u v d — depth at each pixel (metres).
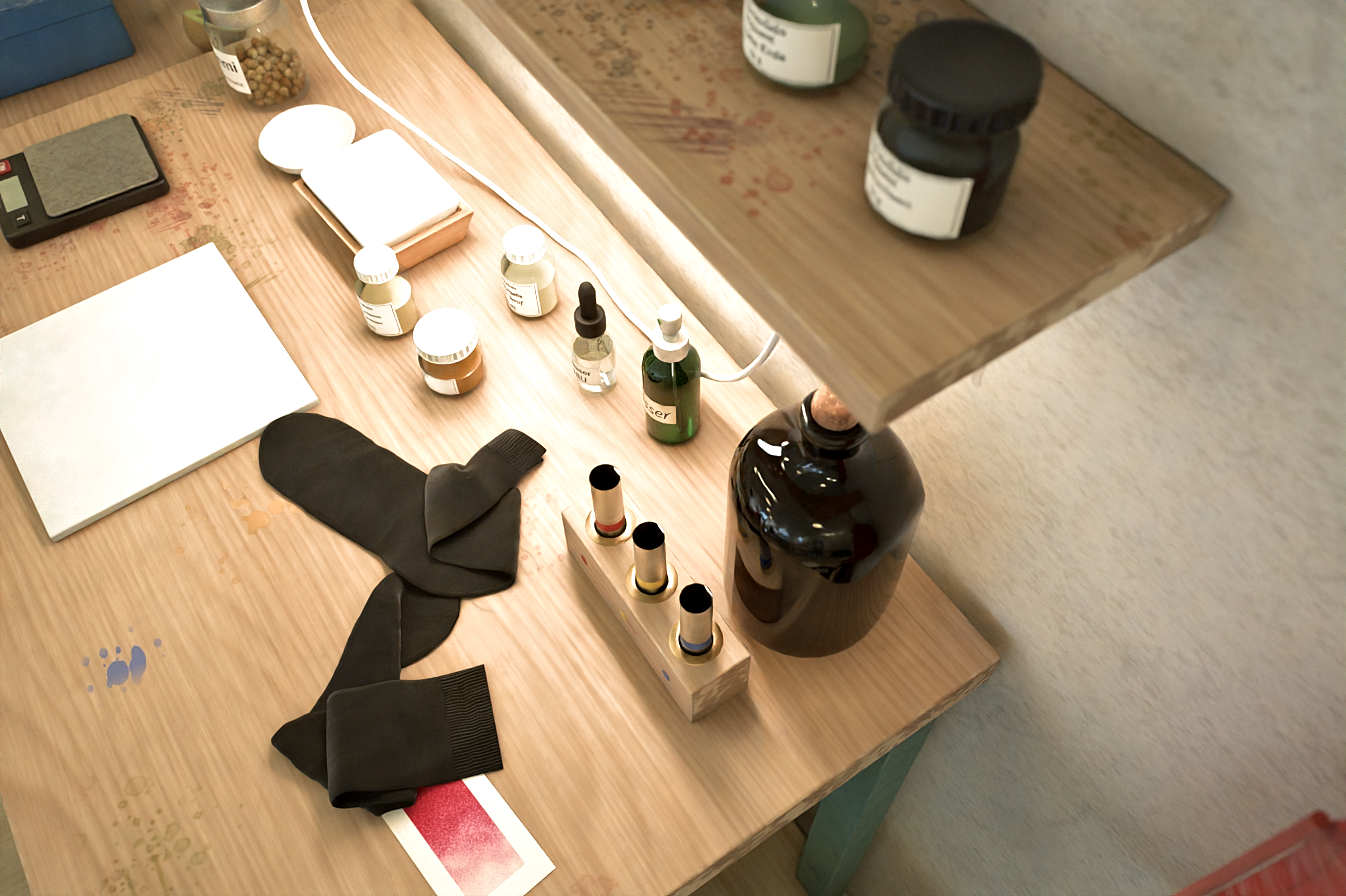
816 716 0.672
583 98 0.436
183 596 0.723
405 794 0.638
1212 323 0.439
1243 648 0.518
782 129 0.422
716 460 0.779
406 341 0.844
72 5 1.044
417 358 0.834
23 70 1.063
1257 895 0.404
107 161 0.932
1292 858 0.387
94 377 0.817
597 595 0.720
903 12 0.463
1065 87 0.434
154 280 0.872
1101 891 0.771
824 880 1.156
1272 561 0.474
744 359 0.856
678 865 0.624
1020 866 0.873
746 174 0.408
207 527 0.752
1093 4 0.414
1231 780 0.576
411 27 1.067
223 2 0.923
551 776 0.653
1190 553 0.517
